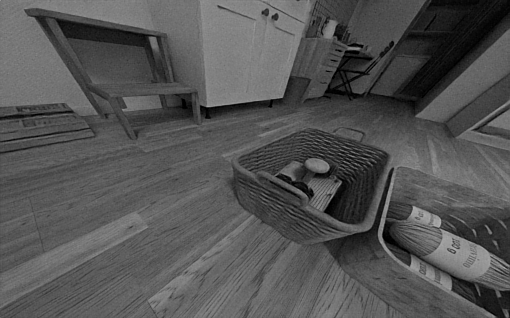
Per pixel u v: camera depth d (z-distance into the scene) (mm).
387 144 948
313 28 1325
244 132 852
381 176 329
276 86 1169
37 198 378
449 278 262
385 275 235
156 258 300
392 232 312
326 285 295
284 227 335
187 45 690
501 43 1247
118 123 768
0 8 502
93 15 632
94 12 629
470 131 1172
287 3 798
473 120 1201
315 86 1604
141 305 244
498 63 1299
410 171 428
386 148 894
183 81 850
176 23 662
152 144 642
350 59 2368
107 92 507
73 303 237
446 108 1600
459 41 1924
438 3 2531
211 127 858
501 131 1119
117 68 777
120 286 260
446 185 396
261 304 261
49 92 675
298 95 1478
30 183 412
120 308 239
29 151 518
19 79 605
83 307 235
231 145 712
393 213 407
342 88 2623
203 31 608
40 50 598
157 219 368
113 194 413
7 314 221
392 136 1089
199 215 390
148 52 762
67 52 512
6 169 442
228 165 580
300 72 1554
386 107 2091
